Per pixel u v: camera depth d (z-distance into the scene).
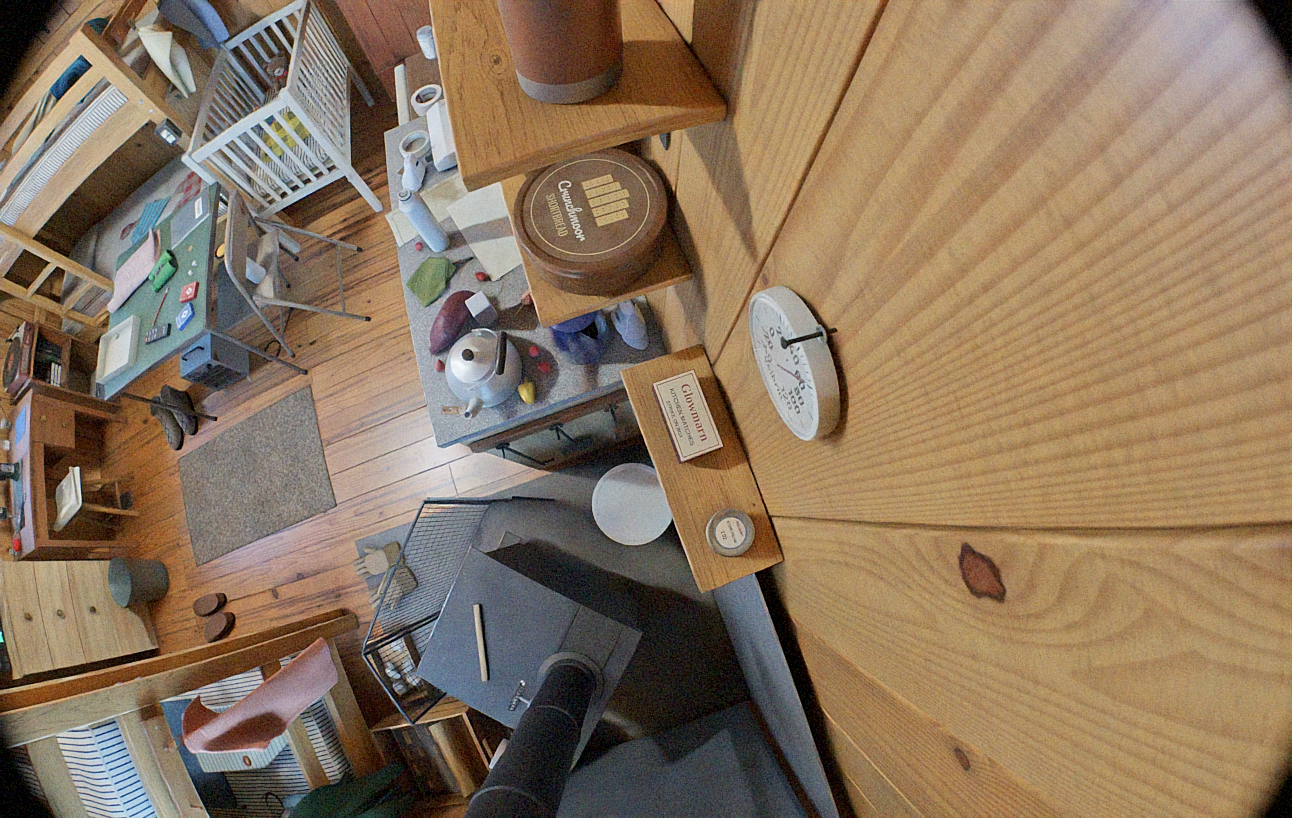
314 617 1.547
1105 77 0.076
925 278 0.199
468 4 0.339
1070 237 0.115
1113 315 0.108
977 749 0.250
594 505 1.616
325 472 1.850
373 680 1.694
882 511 0.320
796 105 0.238
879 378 0.272
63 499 1.305
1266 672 0.055
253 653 1.091
